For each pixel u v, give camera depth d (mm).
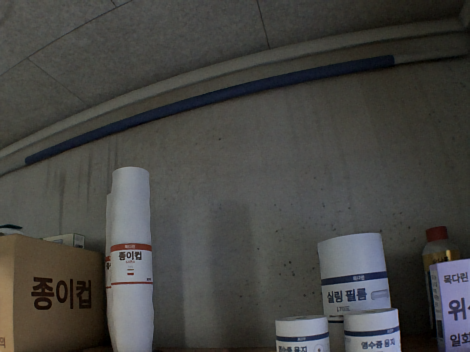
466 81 525
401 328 516
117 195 547
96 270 775
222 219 710
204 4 588
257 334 630
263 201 680
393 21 592
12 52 659
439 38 562
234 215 701
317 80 677
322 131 652
